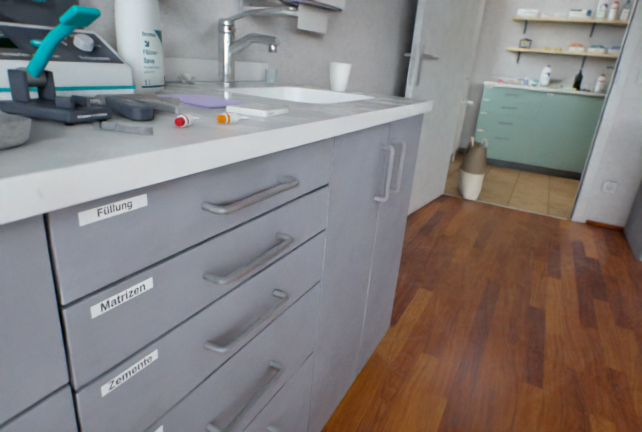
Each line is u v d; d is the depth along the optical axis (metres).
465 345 1.659
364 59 2.224
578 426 1.318
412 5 2.692
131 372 0.448
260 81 1.437
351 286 1.042
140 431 0.483
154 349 0.472
